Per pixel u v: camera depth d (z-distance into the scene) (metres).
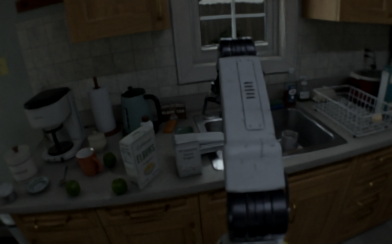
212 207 0.901
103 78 1.199
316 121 1.109
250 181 0.341
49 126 0.897
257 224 0.309
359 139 0.925
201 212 0.907
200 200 0.873
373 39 1.350
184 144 0.781
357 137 0.941
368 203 1.071
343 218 1.144
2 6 0.940
